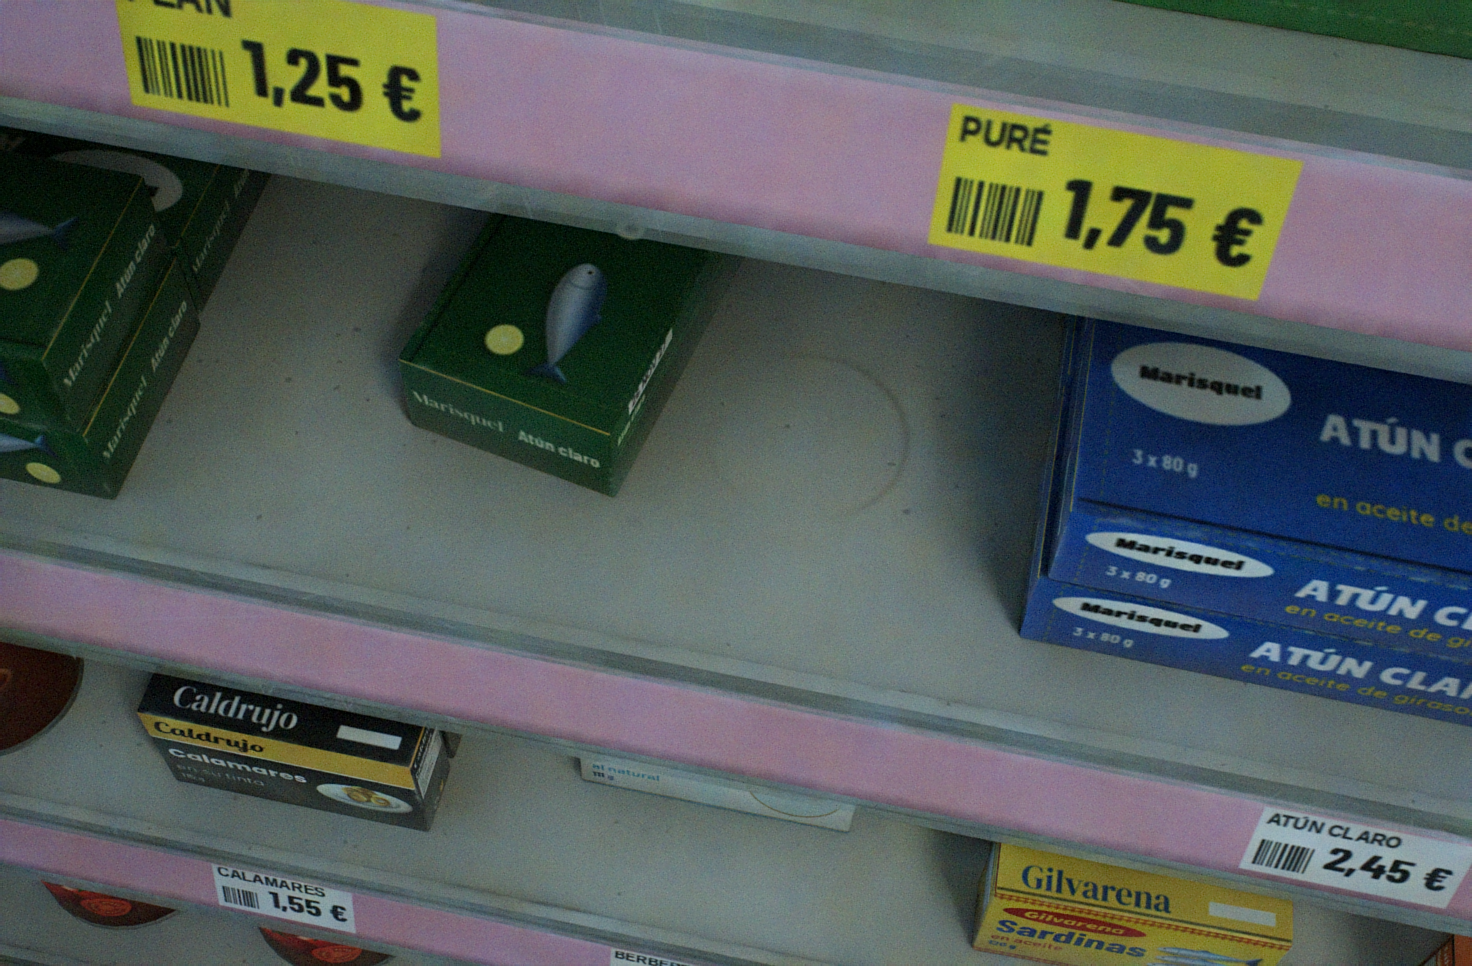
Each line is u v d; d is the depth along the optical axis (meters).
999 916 0.651
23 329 0.459
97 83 0.318
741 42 0.289
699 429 0.532
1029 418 0.539
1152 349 0.469
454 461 0.523
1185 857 0.496
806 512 0.517
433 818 0.705
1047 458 0.510
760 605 0.499
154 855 0.704
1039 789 0.489
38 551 0.503
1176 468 0.448
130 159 0.539
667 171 0.308
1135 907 0.632
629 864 0.701
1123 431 0.453
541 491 0.518
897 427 0.535
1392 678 0.472
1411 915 0.493
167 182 0.534
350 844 0.701
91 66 0.316
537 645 0.490
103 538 0.500
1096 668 0.492
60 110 0.323
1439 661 0.461
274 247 0.566
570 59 0.297
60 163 0.492
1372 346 0.306
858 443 0.531
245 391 0.534
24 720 0.708
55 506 0.509
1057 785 0.486
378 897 0.693
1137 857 0.501
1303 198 0.289
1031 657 0.493
